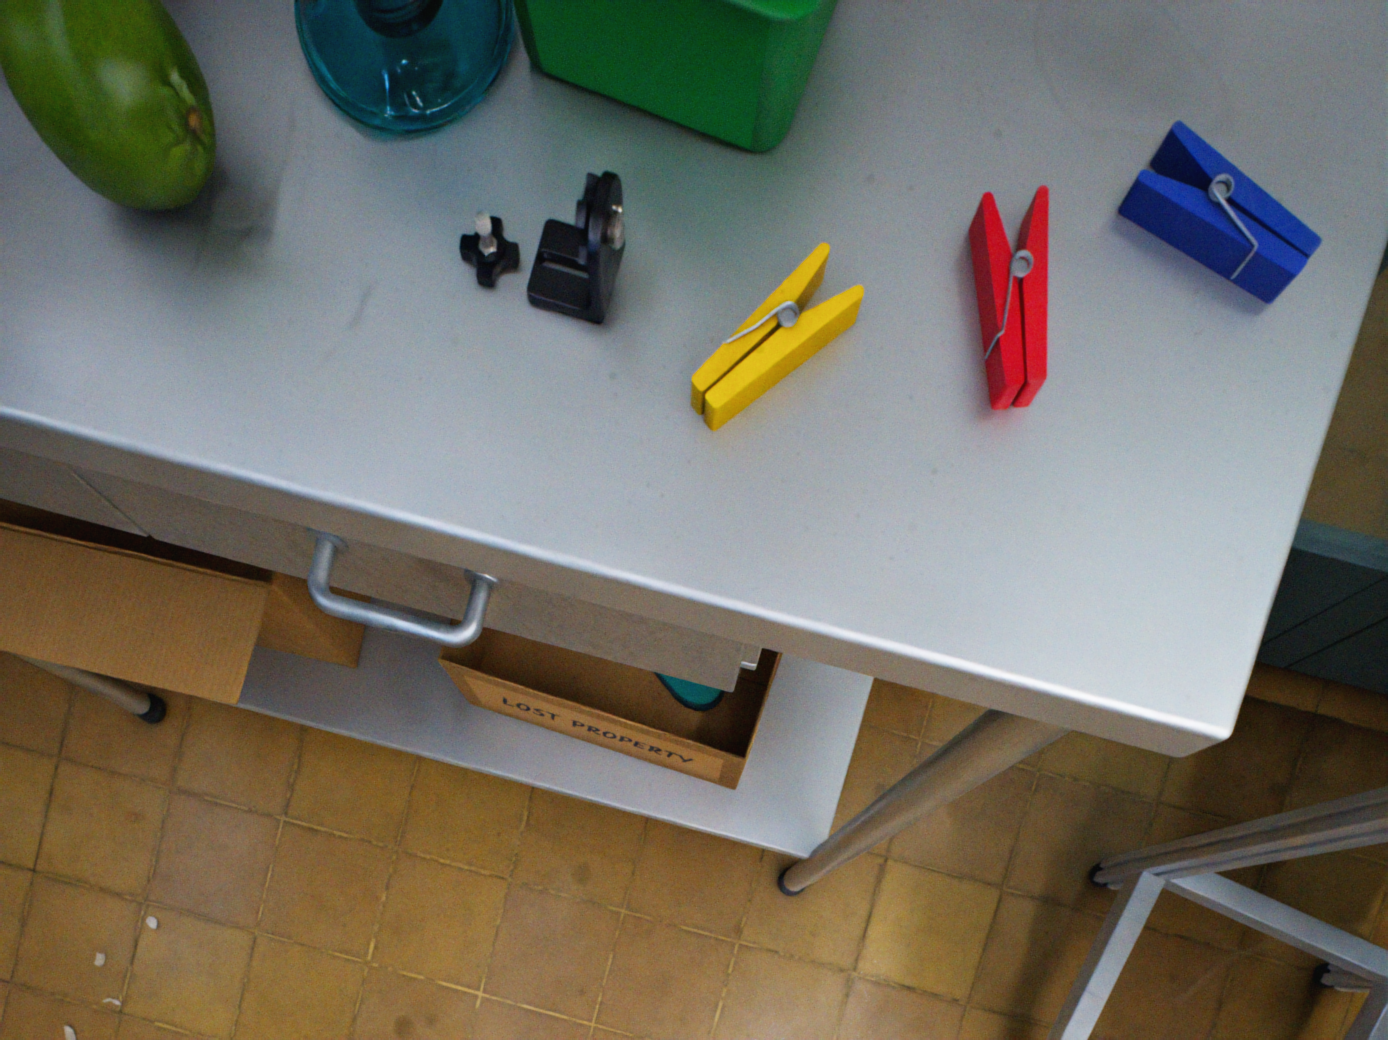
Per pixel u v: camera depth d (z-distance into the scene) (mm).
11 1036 1194
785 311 271
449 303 286
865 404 284
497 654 912
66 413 293
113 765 1165
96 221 288
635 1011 1162
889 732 1126
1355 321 277
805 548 287
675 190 281
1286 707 1107
